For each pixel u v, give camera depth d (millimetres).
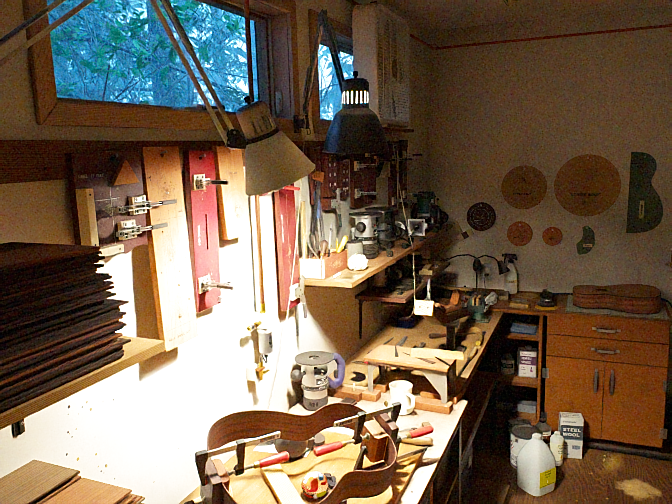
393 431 1645
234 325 1888
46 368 914
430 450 1897
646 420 3299
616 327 3278
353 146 1442
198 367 1722
